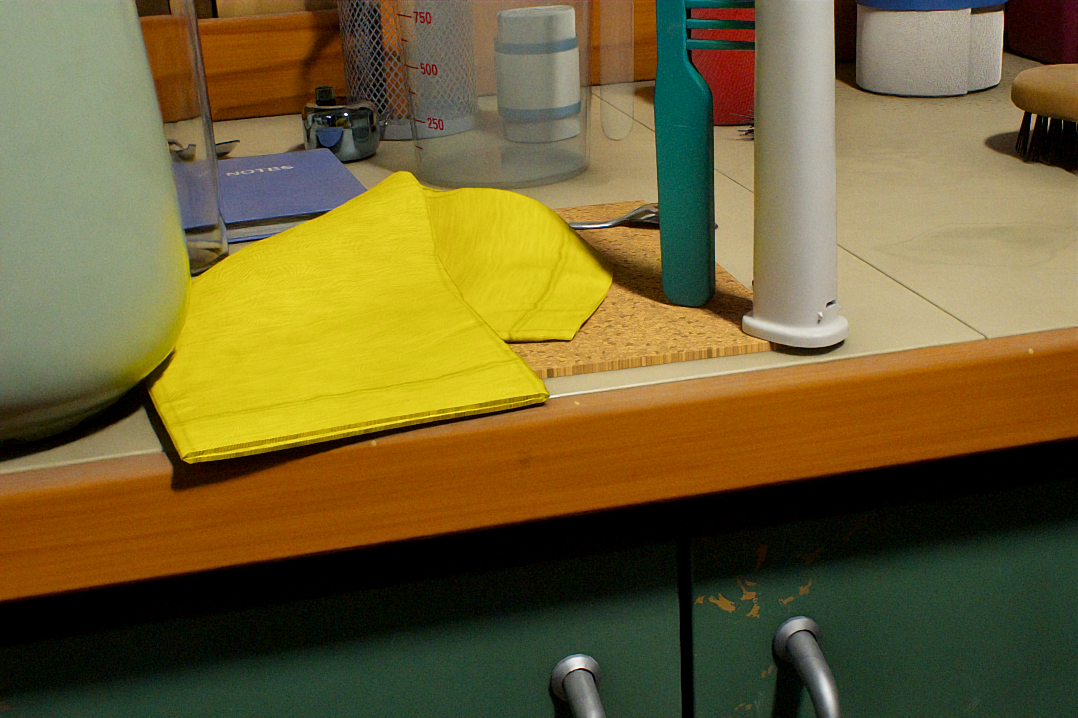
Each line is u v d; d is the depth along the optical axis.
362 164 0.940
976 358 0.582
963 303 0.638
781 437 0.571
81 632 0.564
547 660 0.614
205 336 0.605
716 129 0.983
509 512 0.555
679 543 0.627
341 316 0.625
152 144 0.537
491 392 0.551
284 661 0.586
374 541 0.546
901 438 0.584
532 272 0.664
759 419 0.567
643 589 0.614
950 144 0.911
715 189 0.838
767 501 1.306
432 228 0.676
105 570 0.526
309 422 0.531
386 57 0.982
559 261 0.675
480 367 0.567
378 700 0.601
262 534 0.535
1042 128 0.870
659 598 0.617
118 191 0.517
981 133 0.934
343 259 0.650
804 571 0.629
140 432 0.550
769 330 0.594
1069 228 0.733
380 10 1.023
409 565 0.600
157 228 0.538
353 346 0.599
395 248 0.661
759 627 0.633
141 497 0.520
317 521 0.538
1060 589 0.663
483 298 0.646
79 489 0.514
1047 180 0.820
